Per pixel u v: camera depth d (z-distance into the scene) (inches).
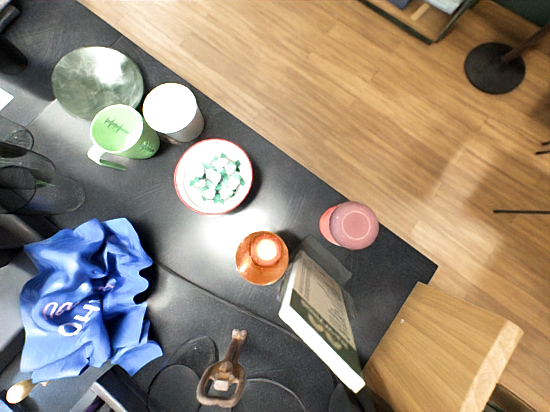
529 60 60.51
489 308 50.75
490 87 58.56
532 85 59.38
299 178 18.36
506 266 52.19
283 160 18.60
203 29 61.90
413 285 17.07
